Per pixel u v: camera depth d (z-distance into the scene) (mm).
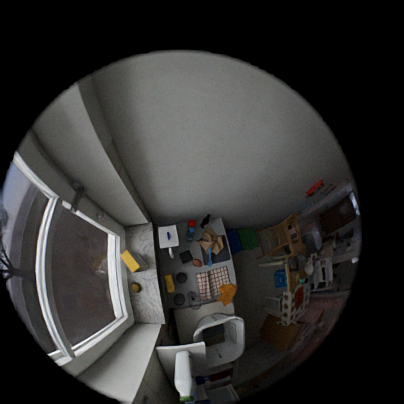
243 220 1136
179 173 412
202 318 646
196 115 184
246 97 93
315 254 651
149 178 410
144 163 333
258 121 164
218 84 75
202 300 666
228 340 534
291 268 826
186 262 804
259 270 1546
